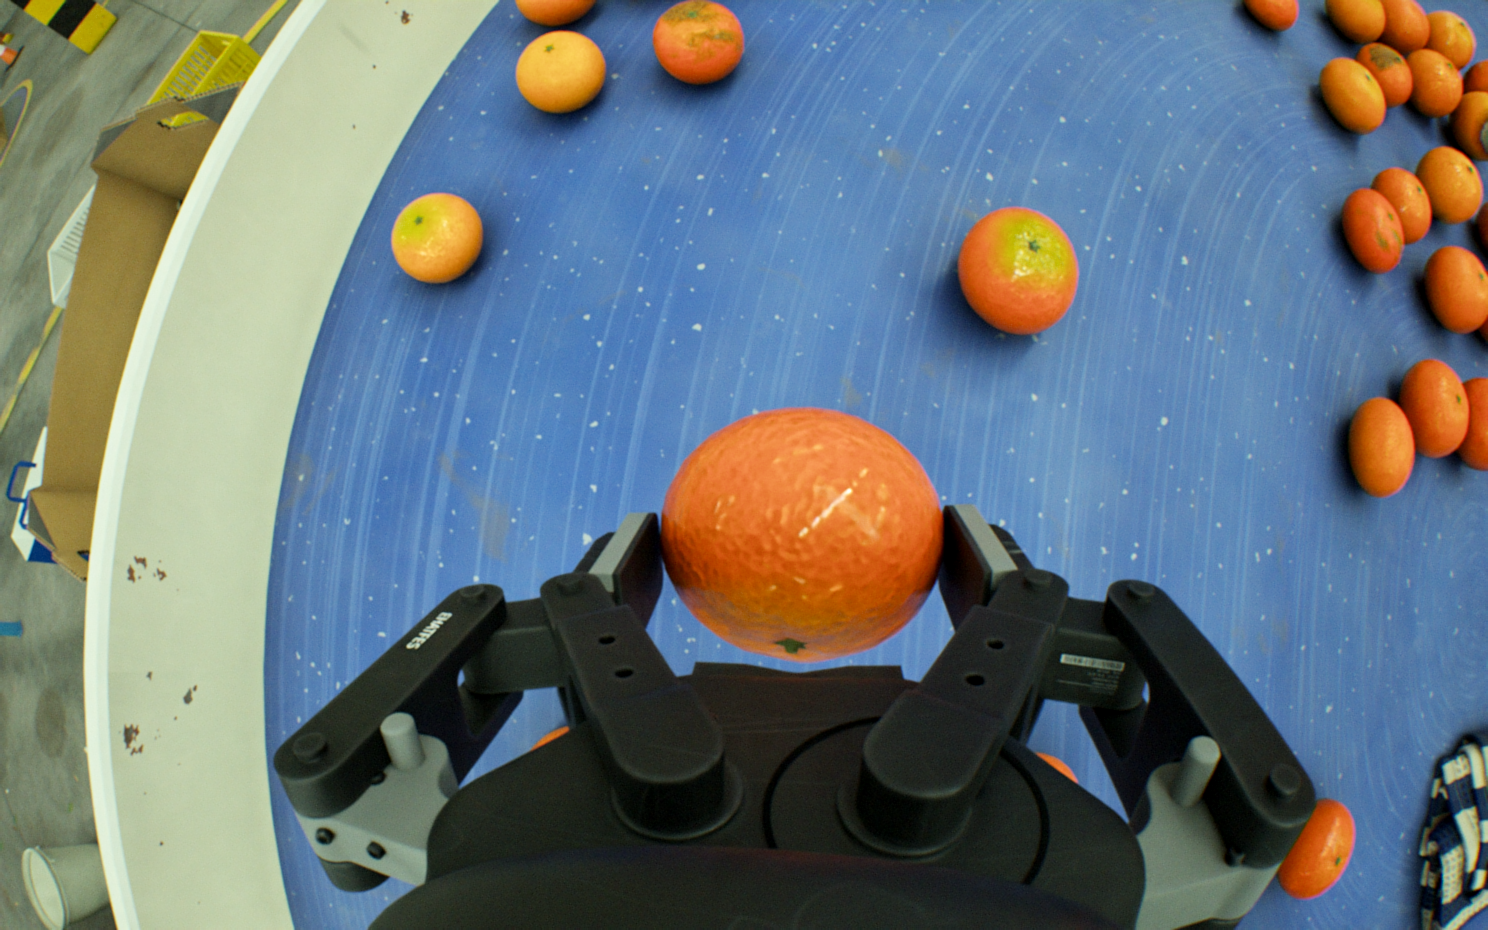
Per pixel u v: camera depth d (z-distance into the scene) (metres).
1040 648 0.063
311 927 0.382
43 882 1.446
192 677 0.386
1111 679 0.073
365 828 0.074
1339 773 0.137
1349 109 0.134
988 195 0.296
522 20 0.445
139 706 0.351
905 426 0.301
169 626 0.377
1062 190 0.278
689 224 0.364
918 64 0.321
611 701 0.075
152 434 0.370
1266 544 0.200
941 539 0.118
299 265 0.439
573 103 0.384
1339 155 0.162
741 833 0.057
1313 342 0.189
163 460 0.377
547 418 0.377
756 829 0.057
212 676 0.399
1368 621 0.146
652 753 0.061
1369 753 0.124
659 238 0.369
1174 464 0.236
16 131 3.198
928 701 0.058
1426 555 0.117
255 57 1.685
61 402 0.631
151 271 0.705
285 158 0.405
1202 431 0.229
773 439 0.123
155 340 0.364
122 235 0.651
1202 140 0.232
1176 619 0.063
